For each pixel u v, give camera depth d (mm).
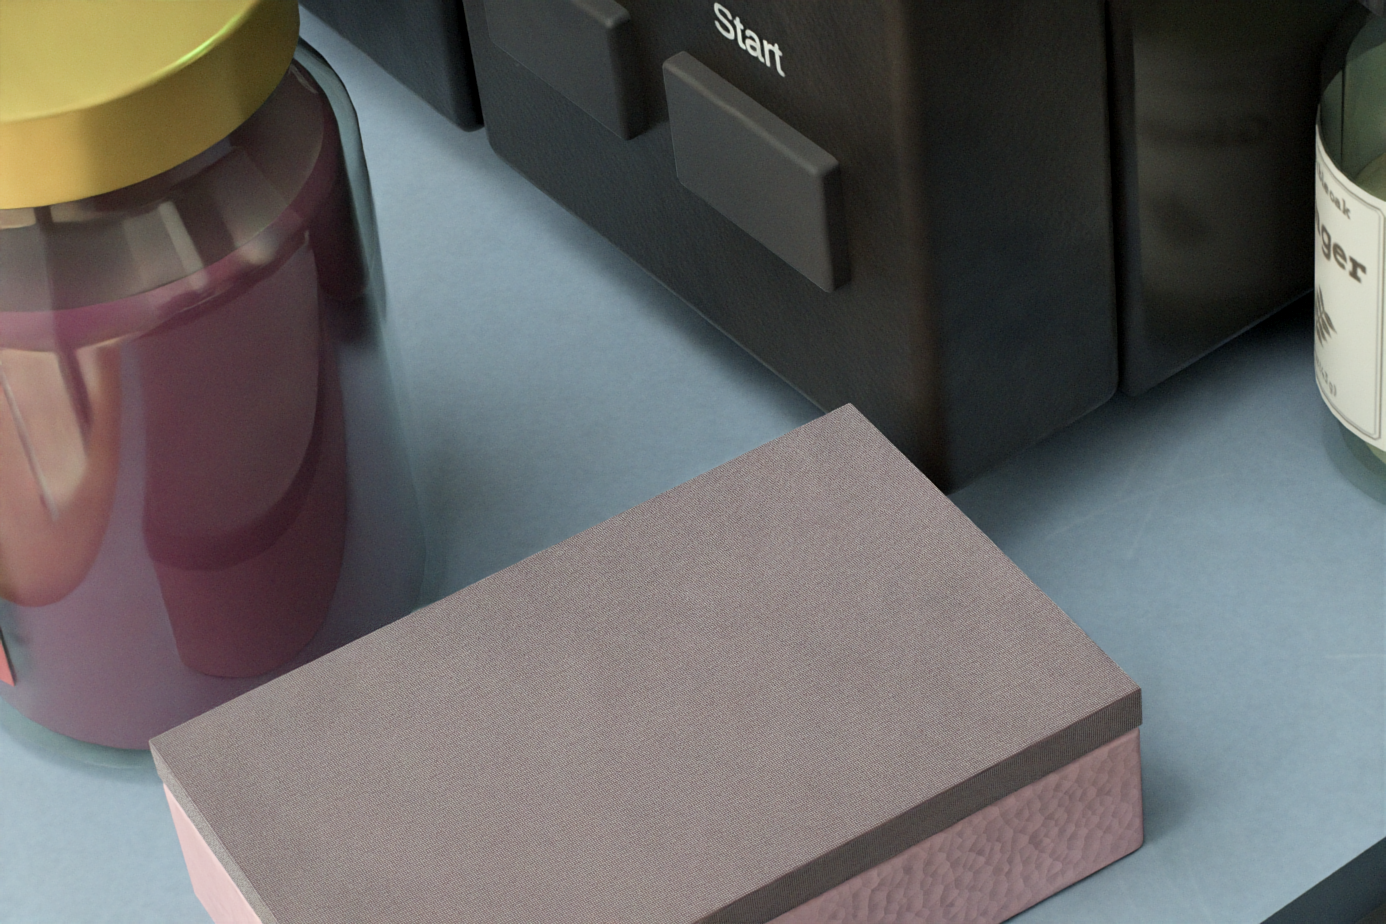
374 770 491
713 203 539
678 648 502
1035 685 490
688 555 515
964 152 500
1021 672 492
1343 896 507
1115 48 510
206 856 498
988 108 499
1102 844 502
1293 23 529
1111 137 521
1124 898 503
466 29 600
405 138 643
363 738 495
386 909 473
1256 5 522
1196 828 510
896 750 484
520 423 586
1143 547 551
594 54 548
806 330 544
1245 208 545
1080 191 519
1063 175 515
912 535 513
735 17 515
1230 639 536
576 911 470
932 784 479
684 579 511
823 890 476
